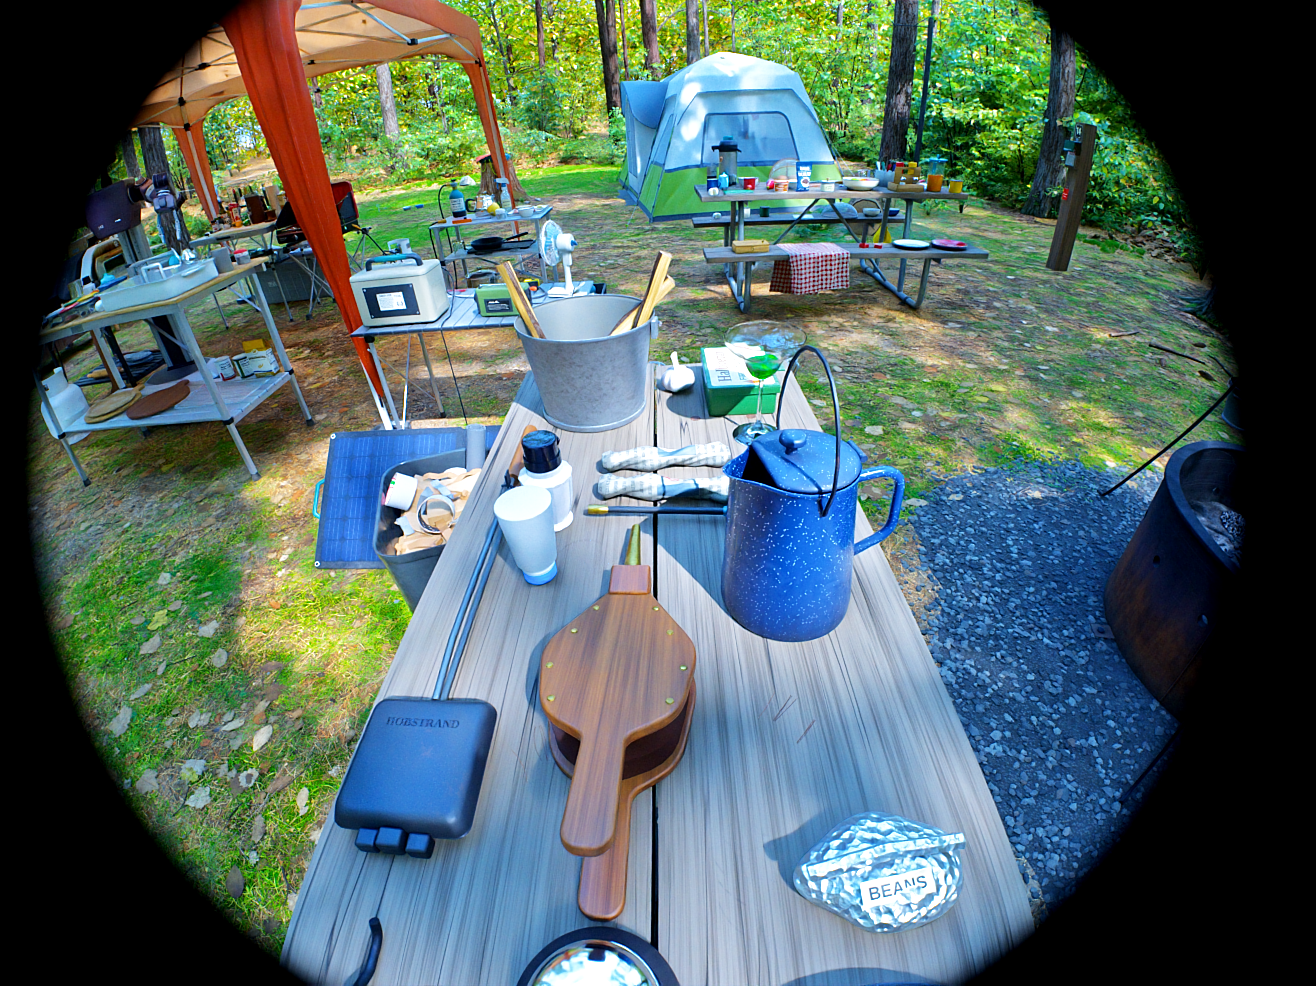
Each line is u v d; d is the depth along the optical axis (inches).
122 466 97.83
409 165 750.04
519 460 29.64
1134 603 49.31
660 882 14.02
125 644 59.16
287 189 74.09
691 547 25.43
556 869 14.44
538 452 24.35
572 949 11.31
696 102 266.00
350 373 127.66
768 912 13.15
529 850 14.91
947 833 13.57
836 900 12.48
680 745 17.05
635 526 25.71
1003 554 64.42
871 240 214.77
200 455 98.91
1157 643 45.23
